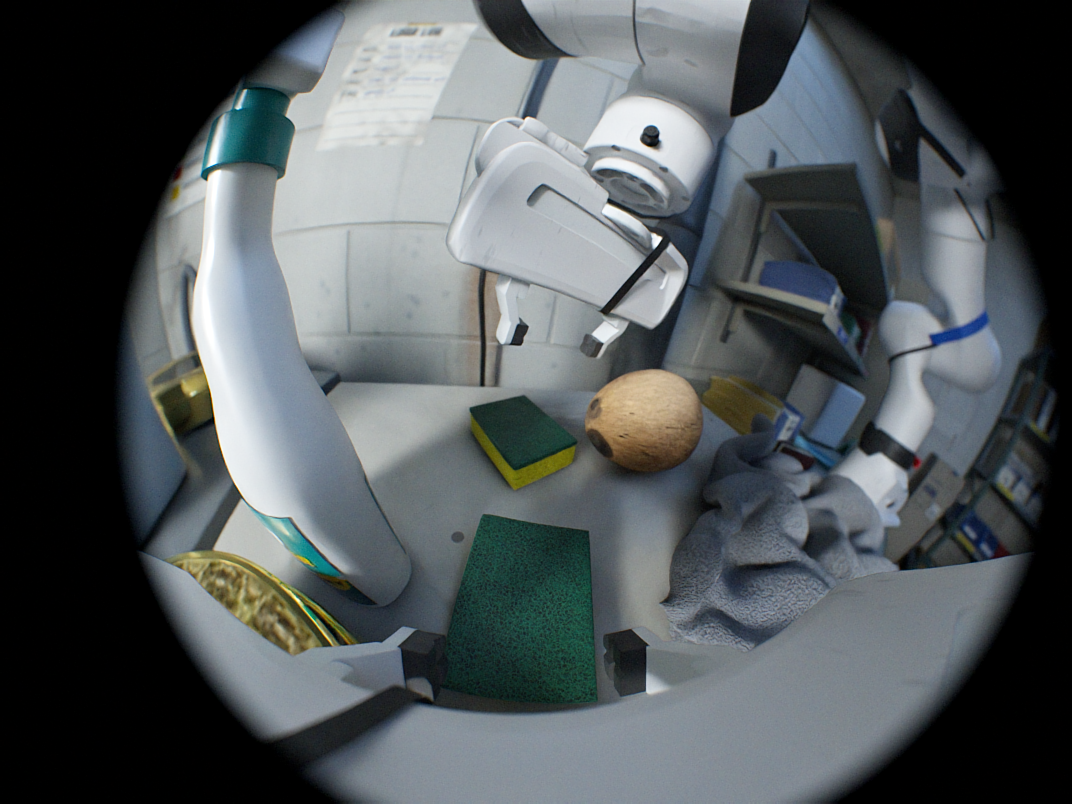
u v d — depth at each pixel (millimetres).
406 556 104
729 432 400
